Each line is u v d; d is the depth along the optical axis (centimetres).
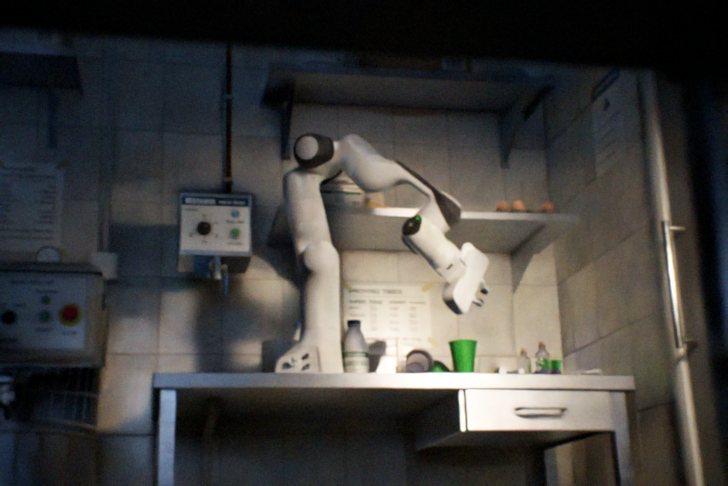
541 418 288.4
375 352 351.7
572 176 359.5
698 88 60.5
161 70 365.2
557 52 63.1
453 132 379.7
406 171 297.6
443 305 360.8
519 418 287.2
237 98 367.6
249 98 368.5
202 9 57.1
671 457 288.0
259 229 355.9
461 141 379.3
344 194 329.2
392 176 298.0
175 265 347.1
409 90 364.4
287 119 362.9
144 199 351.3
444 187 373.1
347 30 59.7
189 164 357.7
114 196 349.7
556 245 371.9
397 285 359.7
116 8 56.9
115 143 354.8
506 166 379.3
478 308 362.9
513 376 289.8
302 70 342.0
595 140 341.1
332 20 58.5
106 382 332.8
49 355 273.3
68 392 255.1
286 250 355.7
